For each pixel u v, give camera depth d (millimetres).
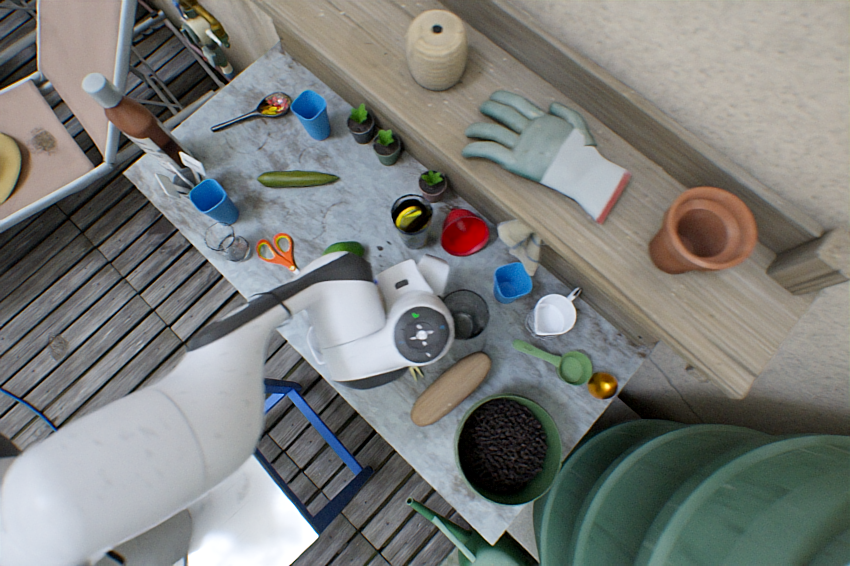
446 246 928
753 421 972
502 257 958
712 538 503
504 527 832
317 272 544
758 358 503
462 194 972
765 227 512
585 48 558
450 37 530
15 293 1858
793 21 382
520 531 1244
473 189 911
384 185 1003
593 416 877
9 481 311
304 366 1765
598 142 572
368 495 1646
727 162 495
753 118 470
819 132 433
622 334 914
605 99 543
